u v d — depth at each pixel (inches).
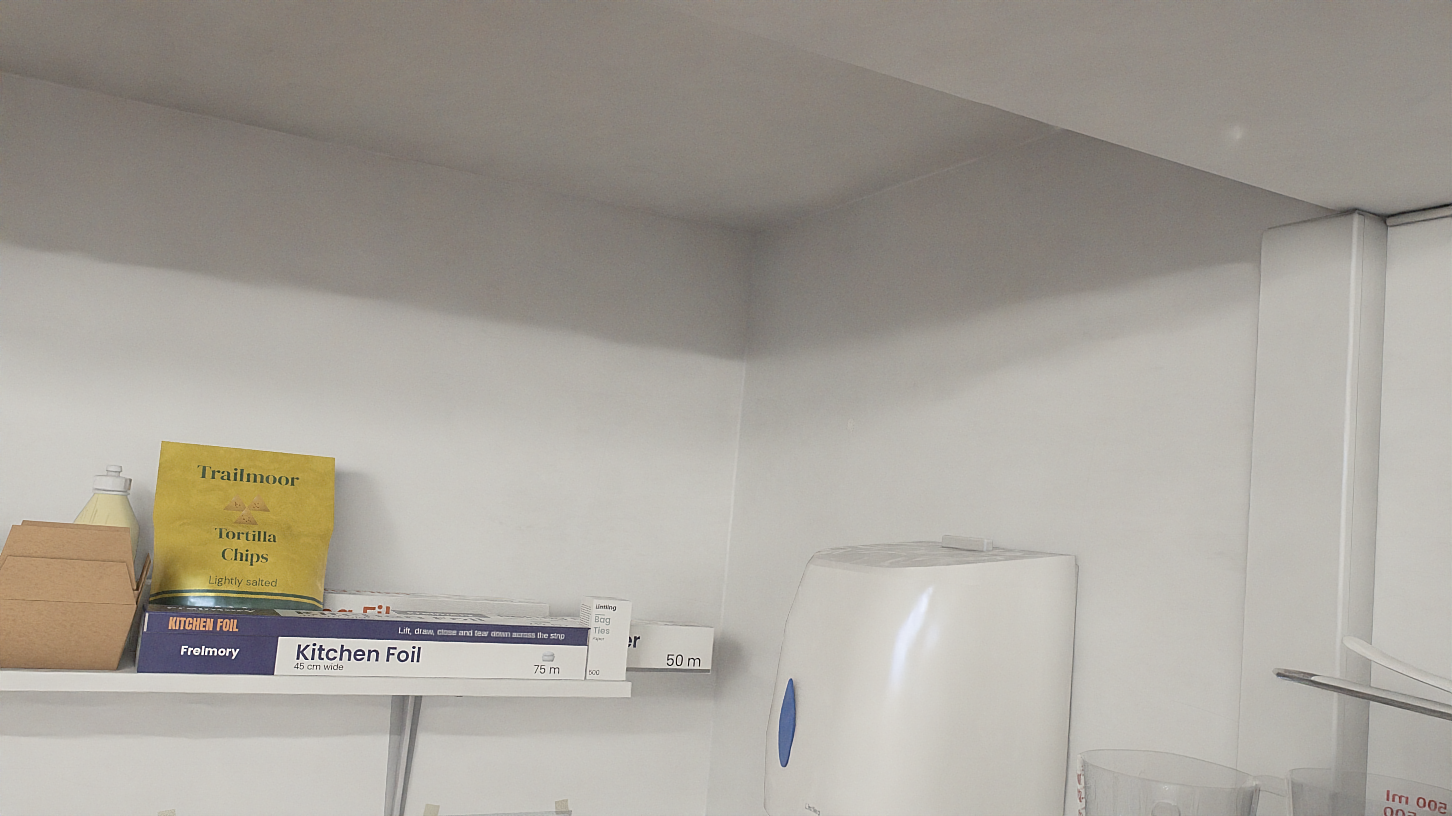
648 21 41.51
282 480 54.35
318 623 48.29
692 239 69.11
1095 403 44.95
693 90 47.92
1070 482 45.60
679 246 68.70
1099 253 45.72
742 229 70.40
